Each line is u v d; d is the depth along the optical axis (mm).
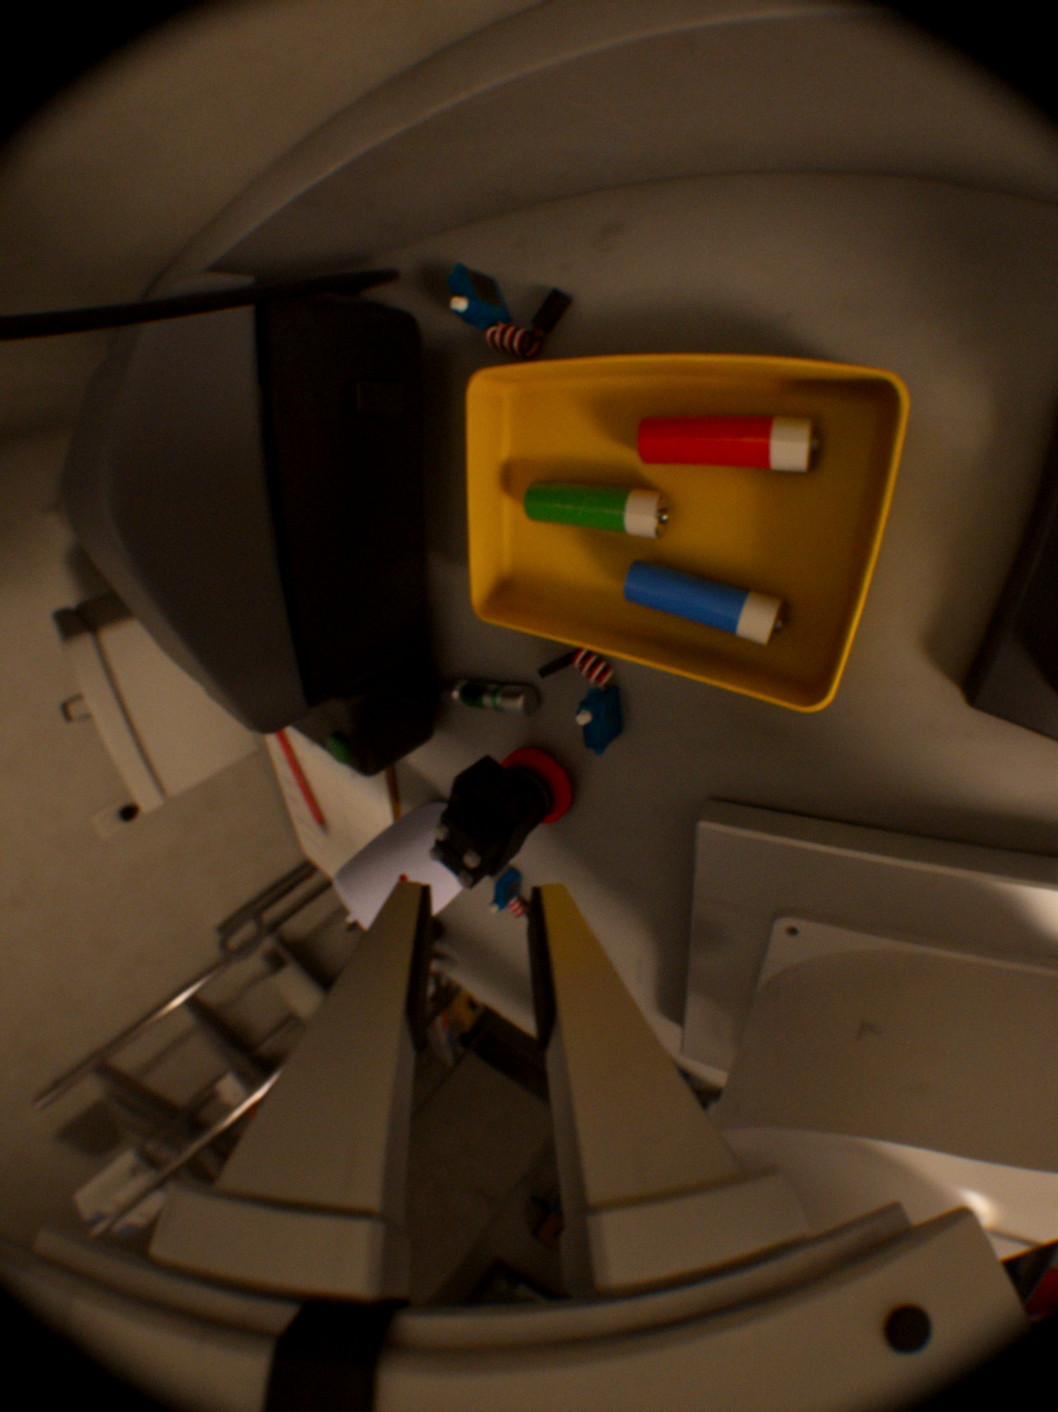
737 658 144
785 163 70
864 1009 117
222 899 1129
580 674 189
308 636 162
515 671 209
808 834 146
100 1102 829
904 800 132
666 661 141
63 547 590
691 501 132
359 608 178
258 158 86
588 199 103
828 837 143
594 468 144
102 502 91
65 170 55
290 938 1406
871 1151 83
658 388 121
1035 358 64
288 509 137
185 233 121
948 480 91
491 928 337
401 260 145
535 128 71
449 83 58
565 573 168
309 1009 1121
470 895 331
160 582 110
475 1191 2124
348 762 220
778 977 163
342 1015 66
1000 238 54
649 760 188
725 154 72
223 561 125
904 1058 96
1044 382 65
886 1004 114
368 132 72
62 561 597
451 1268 1704
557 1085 69
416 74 58
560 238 114
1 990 599
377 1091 55
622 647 150
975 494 88
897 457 81
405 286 151
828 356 94
